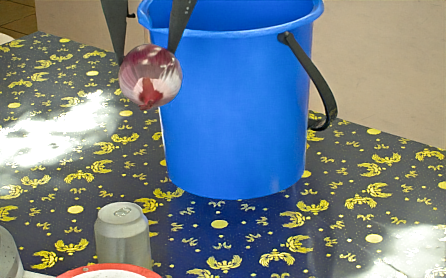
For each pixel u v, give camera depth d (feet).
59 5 13.989
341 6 10.919
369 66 10.943
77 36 13.952
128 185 5.200
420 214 4.813
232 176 4.961
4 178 5.320
